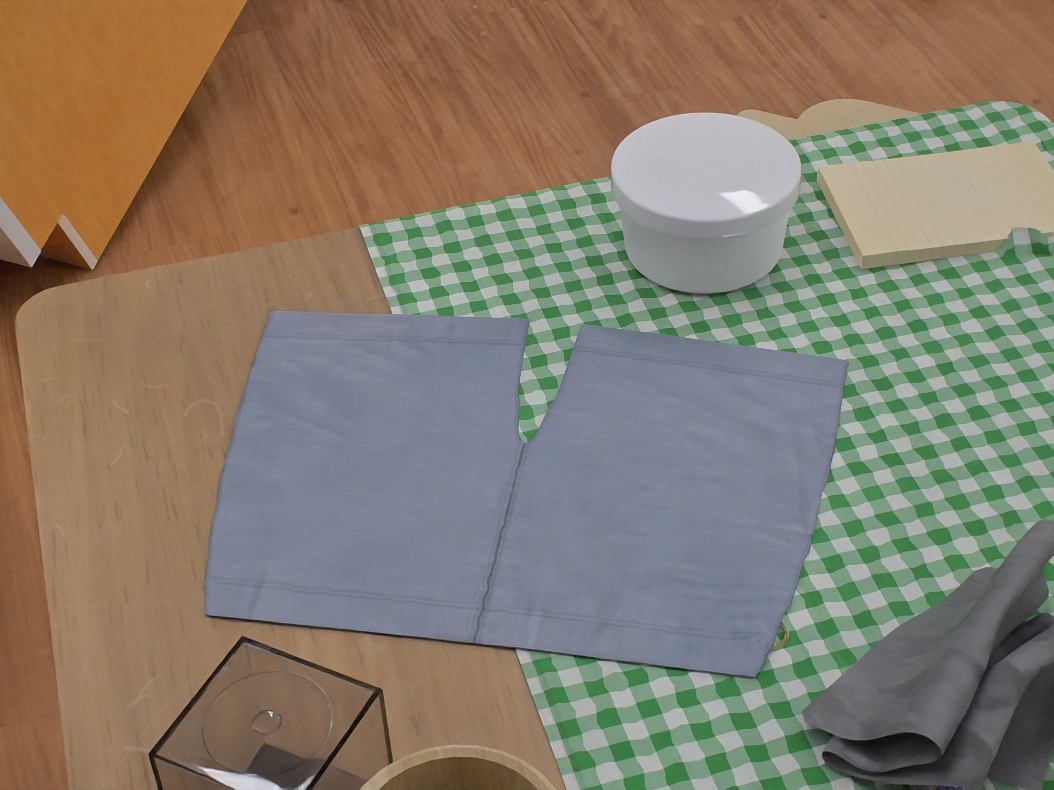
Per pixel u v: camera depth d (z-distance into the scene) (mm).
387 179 2564
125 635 967
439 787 754
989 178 1224
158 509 1036
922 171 1234
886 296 1153
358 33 2862
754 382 1094
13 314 2369
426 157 2601
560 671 937
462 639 954
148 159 2487
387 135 2646
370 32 2863
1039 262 1171
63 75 2268
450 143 2625
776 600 962
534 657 944
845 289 1160
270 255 1210
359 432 1075
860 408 1076
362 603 975
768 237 1140
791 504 1016
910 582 973
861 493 1024
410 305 1164
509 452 1056
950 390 1085
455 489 1035
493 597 974
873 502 1018
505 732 910
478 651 950
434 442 1065
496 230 1219
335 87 2748
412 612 969
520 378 1107
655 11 2879
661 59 2772
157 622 973
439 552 1000
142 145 2466
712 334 1131
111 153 2404
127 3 2352
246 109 2712
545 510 1020
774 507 1015
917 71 2721
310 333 1145
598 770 890
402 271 1190
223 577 993
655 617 959
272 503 1034
